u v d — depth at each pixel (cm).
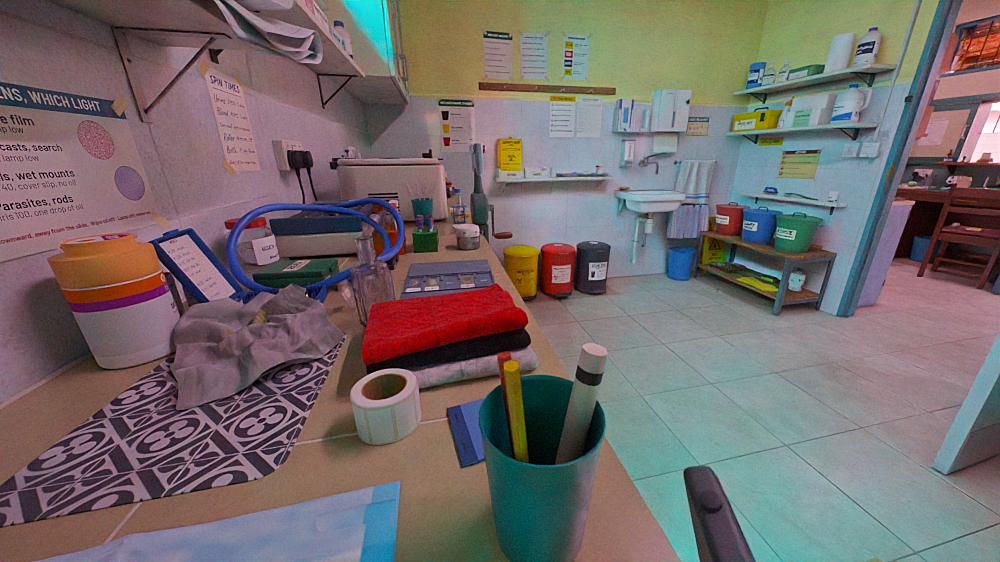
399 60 187.4
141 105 53.9
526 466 16.6
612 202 302.2
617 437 142.0
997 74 335.5
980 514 111.0
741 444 138.2
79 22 45.6
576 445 20.3
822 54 243.4
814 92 249.9
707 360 194.7
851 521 109.1
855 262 232.8
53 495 25.1
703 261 330.5
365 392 31.0
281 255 80.6
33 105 39.4
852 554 100.1
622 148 284.3
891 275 329.0
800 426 147.2
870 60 206.5
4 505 24.4
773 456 132.7
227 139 76.0
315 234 81.1
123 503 24.5
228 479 26.3
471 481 26.2
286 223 78.7
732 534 12.9
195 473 26.8
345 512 23.4
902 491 118.7
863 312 252.6
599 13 253.0
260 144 90.5
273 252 71.8
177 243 49.6
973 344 209.7
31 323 37.7
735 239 281.2
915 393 167.1
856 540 103.7
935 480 122.6
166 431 30.9
